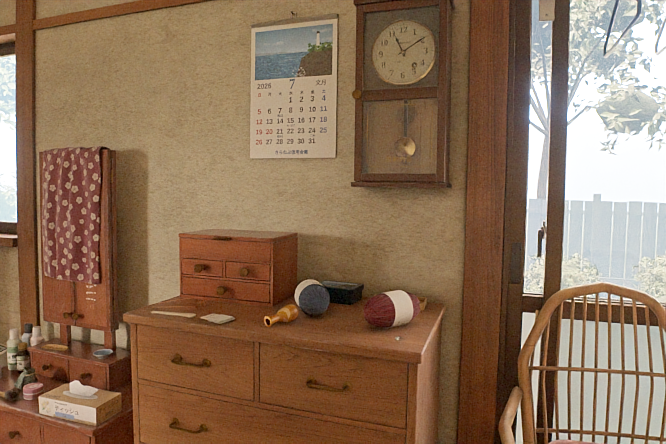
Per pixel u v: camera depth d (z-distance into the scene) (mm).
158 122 1825
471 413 1460
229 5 1695
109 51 1892
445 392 1501
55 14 1986
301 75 1608
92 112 1937
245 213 1714
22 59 2044
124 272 1919
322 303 1252
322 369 1109
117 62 1880
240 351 1182
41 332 1993
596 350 1259
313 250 1631
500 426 1126
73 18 1935
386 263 1546
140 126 1855
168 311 1317
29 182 2062
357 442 1088
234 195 1725
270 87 1649
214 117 1738
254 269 1399
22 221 2089
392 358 1033
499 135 1393
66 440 1534
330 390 1069
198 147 1768
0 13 2105
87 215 1792
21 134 2066
